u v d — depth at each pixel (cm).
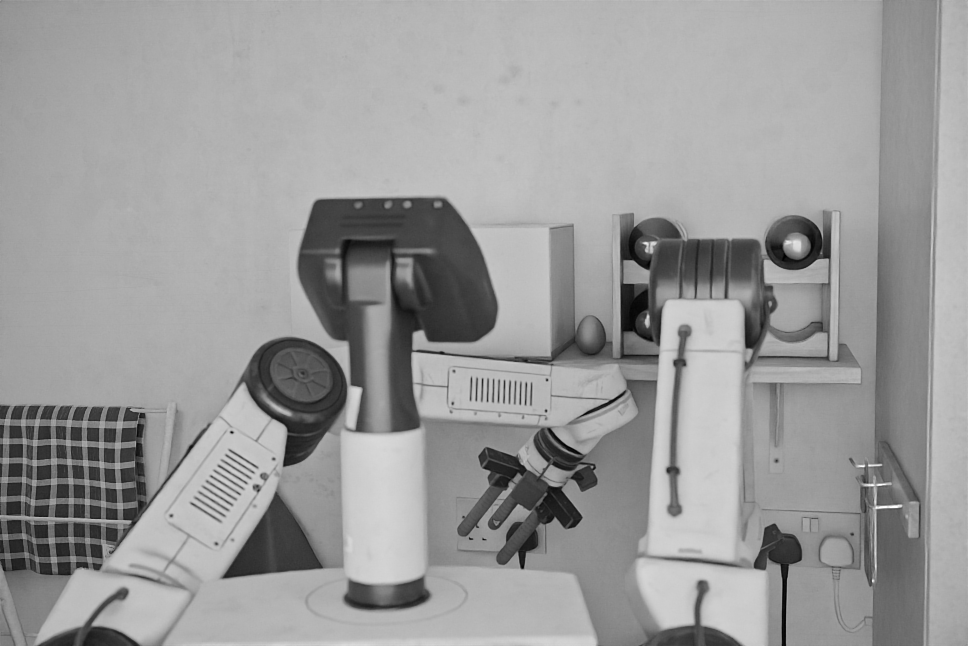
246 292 203.7
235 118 201.0
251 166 201.2
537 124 190.2
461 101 192.5
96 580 102.6
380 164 196.4
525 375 137.8
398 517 92.4
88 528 209.5
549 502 148.6
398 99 194.7
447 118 193.2
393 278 90.5
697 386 106.3
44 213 210.3
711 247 112.4
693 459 103.1
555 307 171.5
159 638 99.6
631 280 171.4
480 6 190.3
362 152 196.8
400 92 194.5
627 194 188.3
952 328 124.1
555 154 190.1
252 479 113.9
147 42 203.0
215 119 201.8
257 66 199.2
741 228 185.1
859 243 181.6
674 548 99.5
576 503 195.0
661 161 186.7
